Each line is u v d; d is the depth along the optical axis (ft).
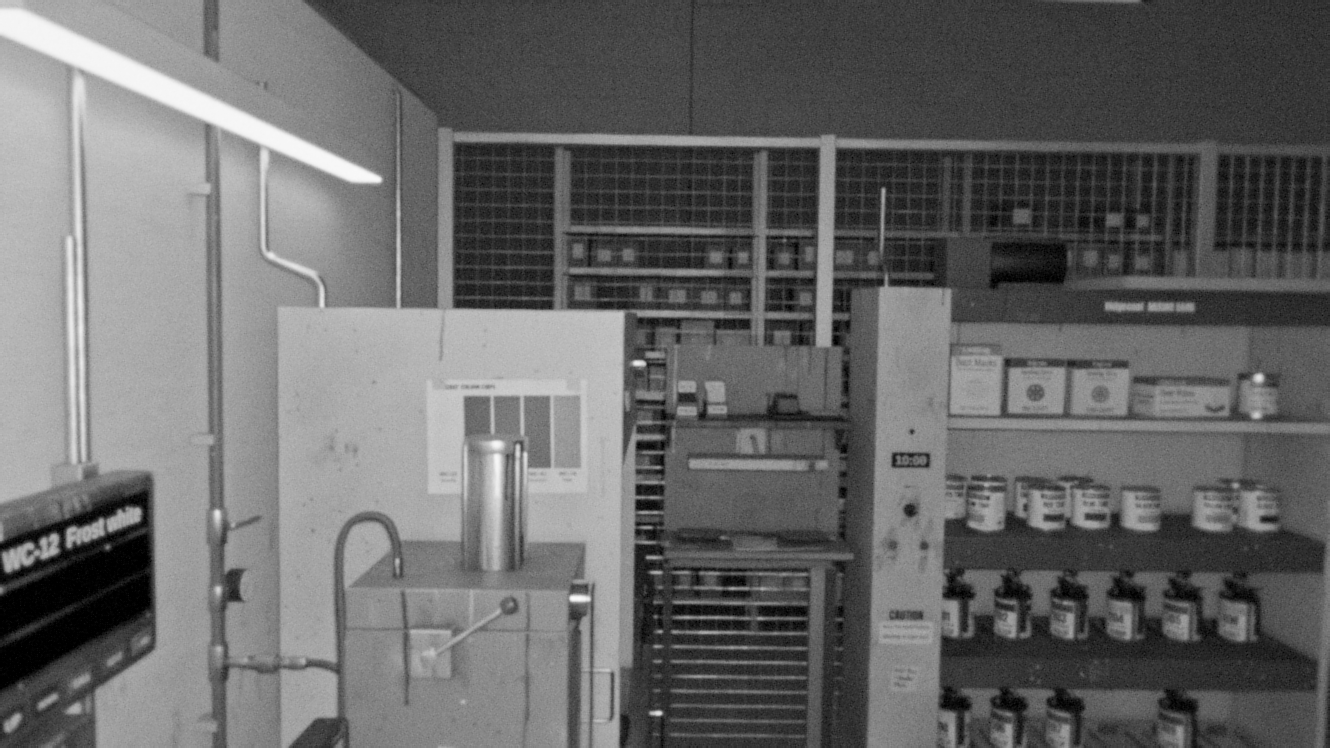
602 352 5.584
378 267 8.279
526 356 5.584
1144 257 18.183
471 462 4.956
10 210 3.640
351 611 4.598
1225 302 8.885
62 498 3.486
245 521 5.209
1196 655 9.229
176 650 4.931
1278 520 9.494
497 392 5.590
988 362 9.261
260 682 5.969
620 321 5.575
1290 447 9.560
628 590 8.154
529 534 5.643
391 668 4.615
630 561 8.140
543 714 4.631
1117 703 10.451
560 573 4.905
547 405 5.596
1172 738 9.702
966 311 8.878
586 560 5.653
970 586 9.704
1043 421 8.956
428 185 9.958
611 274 18.069
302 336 5.571
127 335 4.442
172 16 4.801
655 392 18.272
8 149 3.624
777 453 10.328
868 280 19.176
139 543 3.967
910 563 9.008
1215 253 18.185
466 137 10.347
